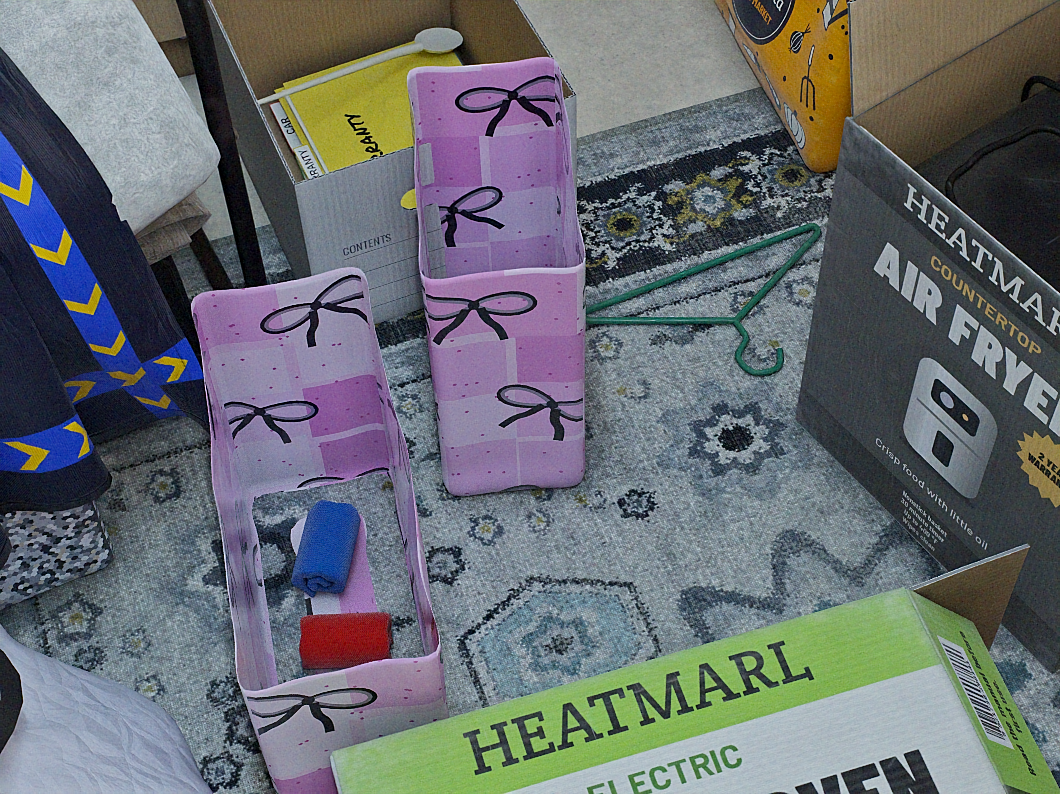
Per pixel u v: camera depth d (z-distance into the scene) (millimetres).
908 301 1613
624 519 1850
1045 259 1552
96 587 1819
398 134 2126
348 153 2110
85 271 1426
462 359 1678
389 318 2011
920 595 1510
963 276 1520
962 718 1423
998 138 1638
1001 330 1513
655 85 2222
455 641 1772
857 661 1455
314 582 1780
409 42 2219
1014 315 1487
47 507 1587
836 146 2092
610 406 1935
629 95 2213
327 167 2098
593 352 1979
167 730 1541
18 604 1810
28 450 1523
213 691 1747
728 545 1828
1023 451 1576
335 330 1694
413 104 1770
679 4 2307
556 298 1616
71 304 1443
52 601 1811
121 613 1801
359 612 1793
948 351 1597
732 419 1921
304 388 1753
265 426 1790
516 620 1784
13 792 1360
